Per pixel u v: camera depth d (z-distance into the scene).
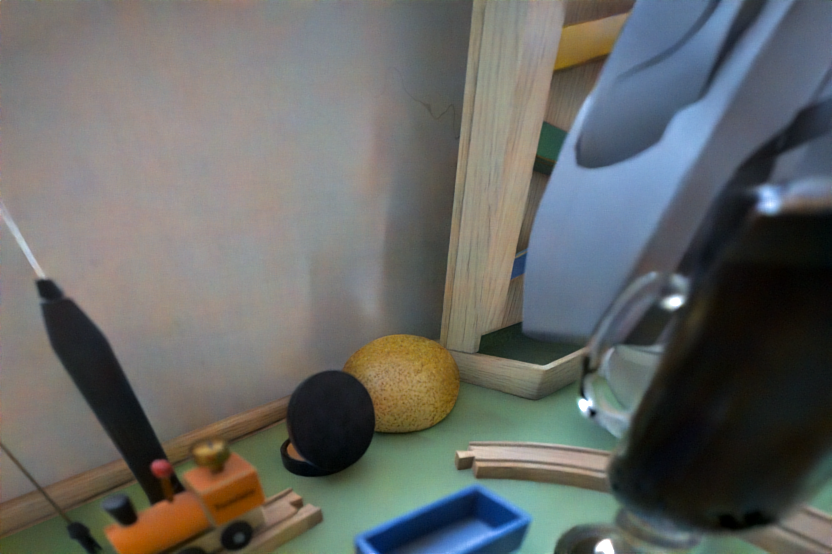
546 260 0.195
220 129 0.251
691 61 0.133
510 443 0.272
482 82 0.267
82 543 0.231
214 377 0.334
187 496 0.185
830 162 0.241
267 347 0.353
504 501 0.167
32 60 0.189
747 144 0.139
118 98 0.214
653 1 0.138
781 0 0.119
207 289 0.295
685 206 0.145
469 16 0.318
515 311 0.444
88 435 0.292
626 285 0.165
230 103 0.247
